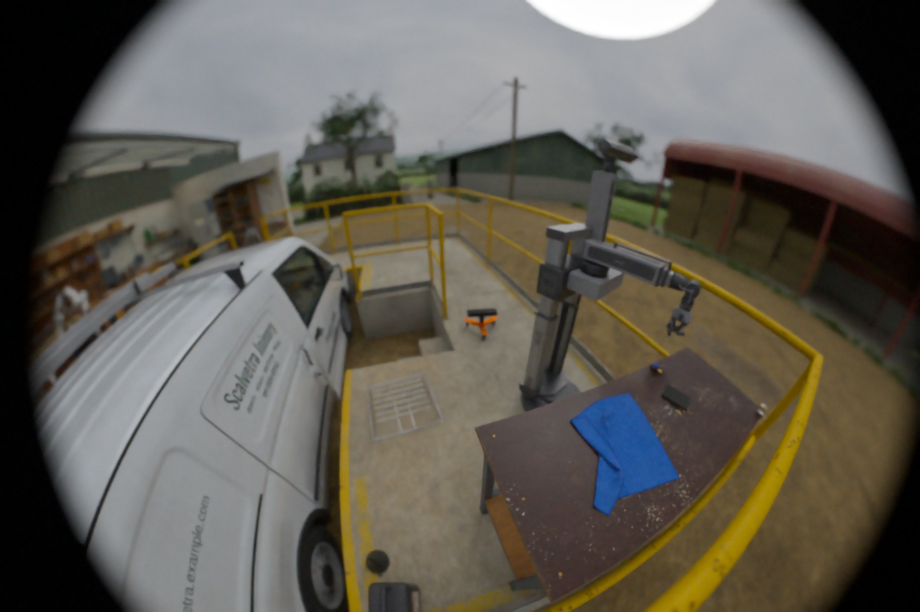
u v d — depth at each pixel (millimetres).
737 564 919
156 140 2397
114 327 637
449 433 1593
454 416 1711
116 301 605
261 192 4685
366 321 3286
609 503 527
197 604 214
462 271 3918
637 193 37903
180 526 329
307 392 1530
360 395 1823
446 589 821
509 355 2270
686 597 149
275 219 5181
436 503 1198
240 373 922
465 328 2615
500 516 943
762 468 1529
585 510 523
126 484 227
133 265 2436
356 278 2957
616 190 42112
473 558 956
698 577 166
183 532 327
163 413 453
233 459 682
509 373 2079
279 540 700
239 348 963
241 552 488
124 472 237
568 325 1603
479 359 2220
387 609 580
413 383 1960
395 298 3261
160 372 504
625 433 708
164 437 422
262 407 1000
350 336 3331
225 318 930
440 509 1170
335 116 16897
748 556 928
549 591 368
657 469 588
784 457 259
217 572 350
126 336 568
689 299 853
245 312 1094
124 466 245
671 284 906
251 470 753
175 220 3724
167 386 509
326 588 871
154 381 467
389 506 1158
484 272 3896
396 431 1582
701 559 193
